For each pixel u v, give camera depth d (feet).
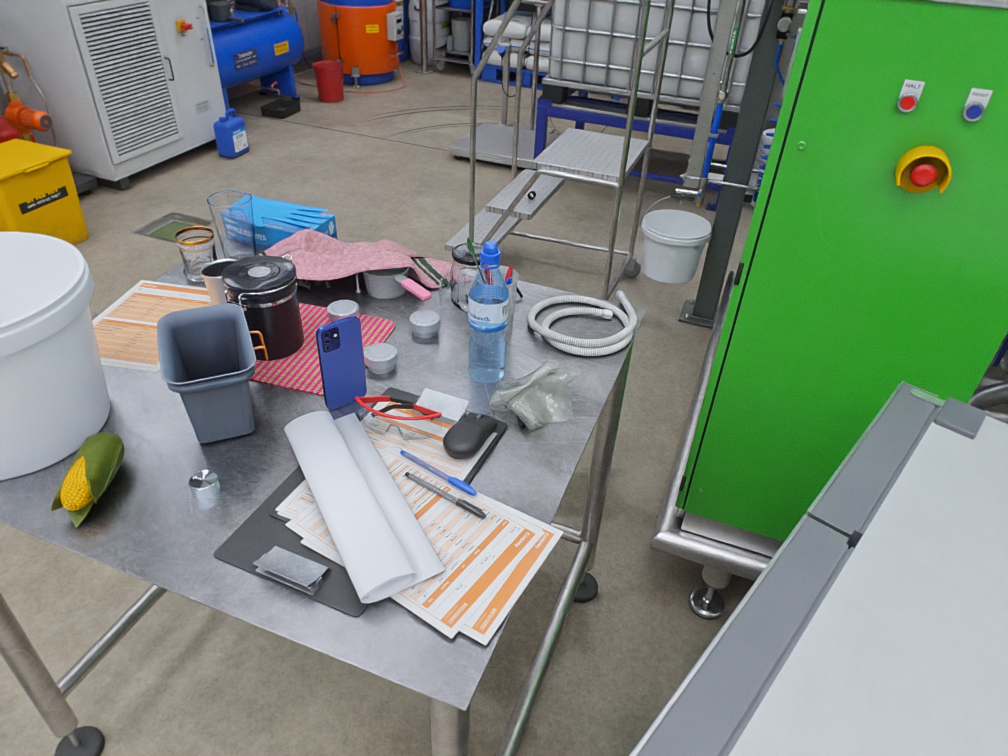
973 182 4.007
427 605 2.945
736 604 6.699
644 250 10.010
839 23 3.828
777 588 2.794
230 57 16.147
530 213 10.031
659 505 7.681
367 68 20.050
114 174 13.334
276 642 6.163
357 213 13.364
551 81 14.002
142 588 6.539
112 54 12.695
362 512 3.197
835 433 5.192
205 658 6.013
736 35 8.254
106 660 5.957
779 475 5.573
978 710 2.420
